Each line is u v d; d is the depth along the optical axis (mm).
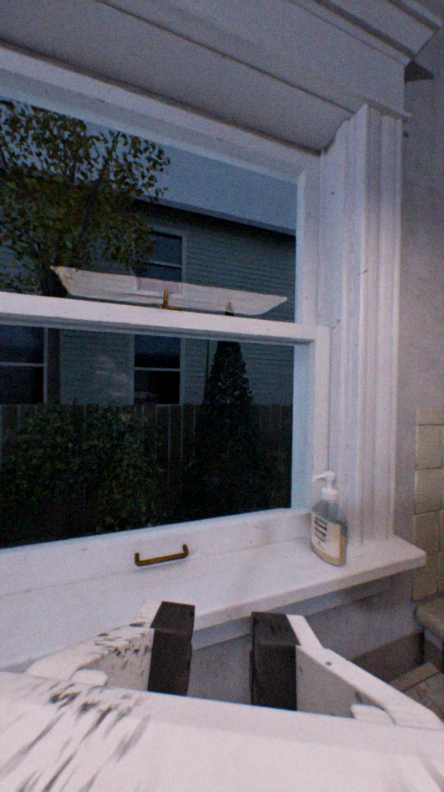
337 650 553
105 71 472
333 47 495
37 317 420
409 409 606
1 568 401
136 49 440
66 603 389
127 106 491
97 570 444
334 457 571
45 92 464
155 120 512
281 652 56
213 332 514
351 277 546
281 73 476
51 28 415
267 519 547
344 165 551
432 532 635
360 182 531
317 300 630
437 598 650
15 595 402
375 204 539
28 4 388
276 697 53
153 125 522
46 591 411
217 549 512
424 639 621
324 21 488
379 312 552
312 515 526
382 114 543
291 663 55
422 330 615
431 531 633
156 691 54
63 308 421
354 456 540
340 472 561
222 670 470
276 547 536
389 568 493
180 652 56
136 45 435
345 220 553
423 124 605
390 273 554
